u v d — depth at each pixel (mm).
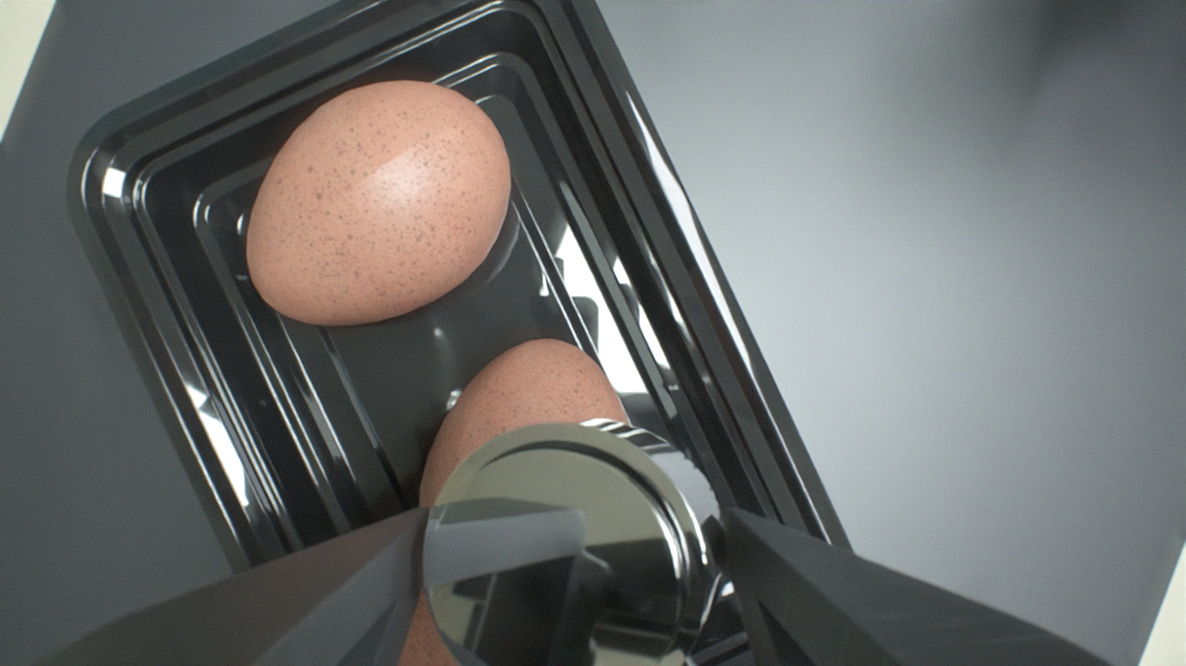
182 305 238
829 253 268
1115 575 270
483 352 263
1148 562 270
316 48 231
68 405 264
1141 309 270
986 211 269
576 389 222
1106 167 270
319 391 265
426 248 212
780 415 230
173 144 234
